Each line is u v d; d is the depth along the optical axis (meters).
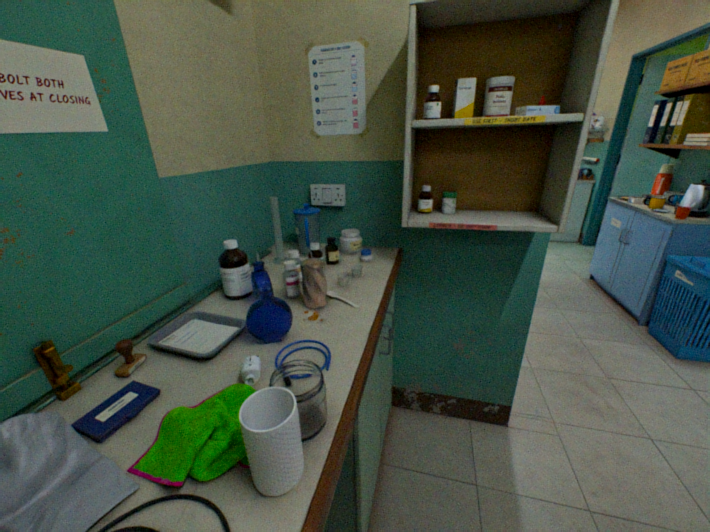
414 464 1.341
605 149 3.569
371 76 1.092
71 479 0.421
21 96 0.490
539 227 0.938
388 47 1.047
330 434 0.480
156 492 0.406
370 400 0.904
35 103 0.507
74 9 0.552
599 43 0.759
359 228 1.315
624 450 1.375
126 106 0.655
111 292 0.652
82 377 0.600
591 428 1.483
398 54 1.048
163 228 0.767
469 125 0.888
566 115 0.820
